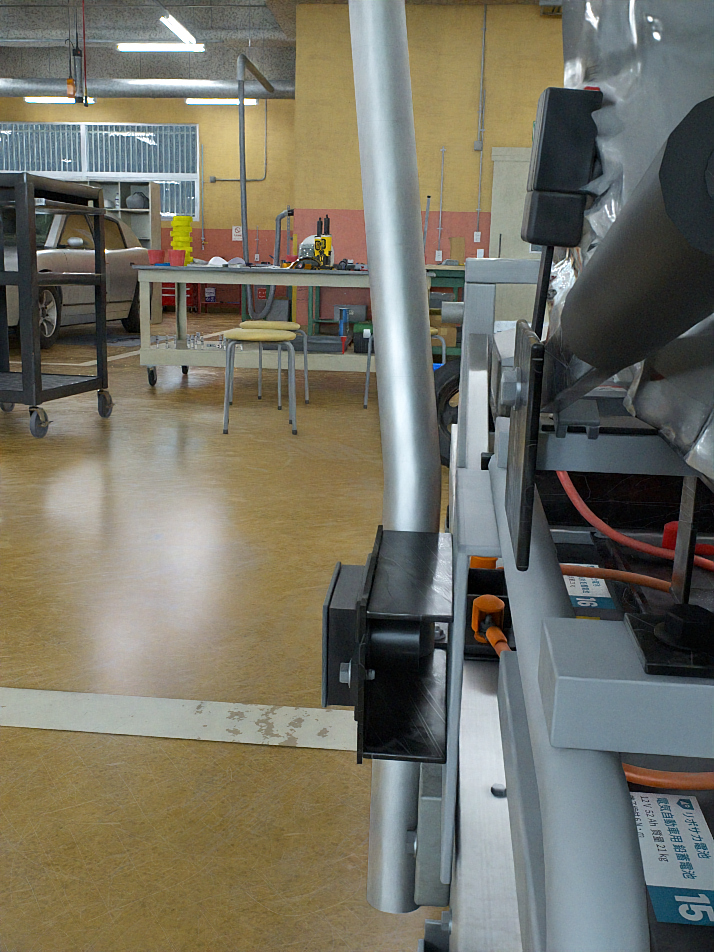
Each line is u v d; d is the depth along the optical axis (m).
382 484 3.226
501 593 0.811
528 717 0.299
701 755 0.258
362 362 5.650
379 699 0.550
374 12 0.610
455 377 3.495
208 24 12.767
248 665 1.699
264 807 1.246
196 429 4.270
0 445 3.759
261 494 3.032
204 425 4.389
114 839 1.167
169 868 1.113
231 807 1.244
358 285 5.563
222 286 17.238
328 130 11.257
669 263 0.162
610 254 0.193
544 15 10.781
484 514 0.507
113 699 1.546
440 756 0.493
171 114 16.725
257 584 2.147
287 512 2.809
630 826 0.242
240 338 4.112
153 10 12.803
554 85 10.917
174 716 1.492
